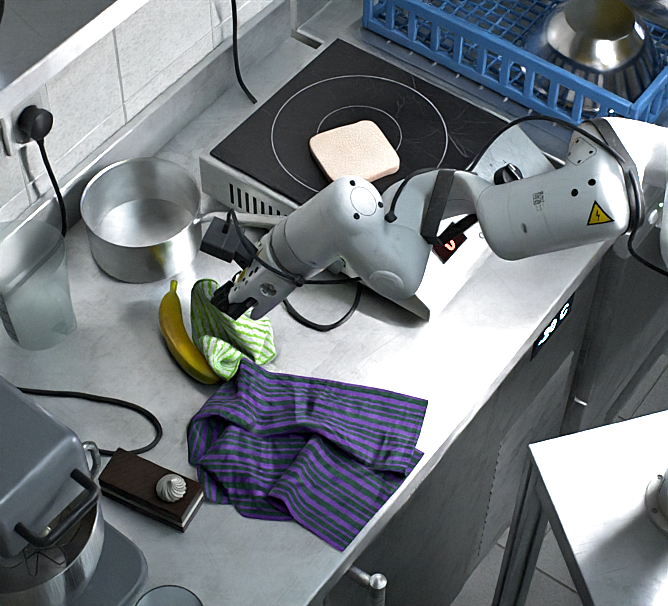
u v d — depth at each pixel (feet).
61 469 4.469
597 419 8.677
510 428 7.148
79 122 6.304
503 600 7.374
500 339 6.180
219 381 6.036
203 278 6.387
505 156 6.519
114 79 6.366
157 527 5.591
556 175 4.780
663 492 6.022
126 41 6.295
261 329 6.055
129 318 6.244
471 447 6.588
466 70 7.210
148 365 6.086
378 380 6.042
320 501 5.667
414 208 5.253
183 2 6.519
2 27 4.453
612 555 5.995
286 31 7.349
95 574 5.326
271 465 5.770
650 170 4.924
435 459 5.891
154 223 6.571
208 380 5.974
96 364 6.087
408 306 6.190
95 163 6.472
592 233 4.718
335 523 5.604
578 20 7.016
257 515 5.619
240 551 5.527
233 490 5.662
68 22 4.464
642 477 6.239
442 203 5.167
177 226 6.559
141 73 6.526
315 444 5.758
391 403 5.964
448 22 7.055
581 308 7.168
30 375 6.048
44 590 4.784
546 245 4.837
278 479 5.728
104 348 6.141
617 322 7.642
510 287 6.362
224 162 6.430
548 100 6.978
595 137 4.749
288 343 6.163
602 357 7.768
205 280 5.922
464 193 5.183
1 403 4.554
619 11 7.067
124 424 5.896
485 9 7.540
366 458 5.769
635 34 6.990
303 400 5.922
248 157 6.428
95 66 6.192
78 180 6.423
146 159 6.471
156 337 6.180
